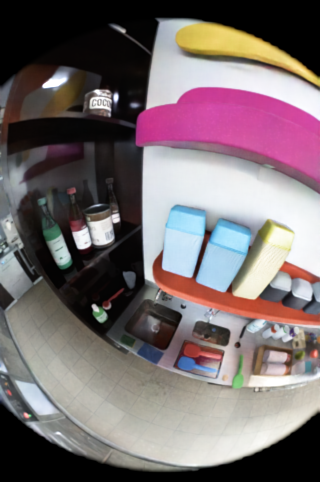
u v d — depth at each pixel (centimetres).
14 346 56.7
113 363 107.7
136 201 69.0
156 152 51.9
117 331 72.2
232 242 40.3
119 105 39.6
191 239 47.8
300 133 6.2
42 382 44.9
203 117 12.8
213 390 80.1
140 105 37.6
